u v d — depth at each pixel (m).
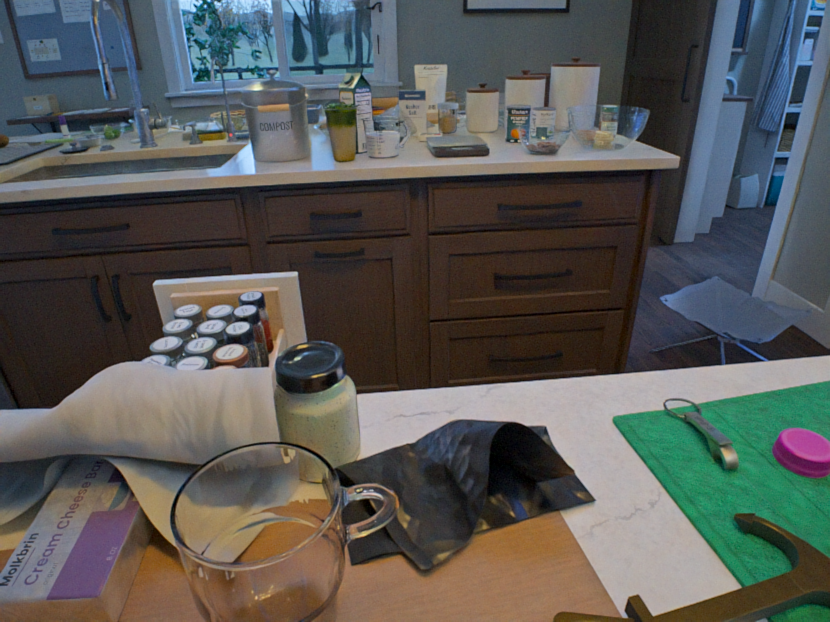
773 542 0.309
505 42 3.732
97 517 0.307
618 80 3.919
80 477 0.337
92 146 1.879
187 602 0.289
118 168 1.782
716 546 0.312
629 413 0.431
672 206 3.271
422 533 0.324
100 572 0.273
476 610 0.283
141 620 0.278
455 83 3.833
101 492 0.325
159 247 1.433
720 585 0.293
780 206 2.422
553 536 0.325
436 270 1.535
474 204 1.454
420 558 0.306
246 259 1.467
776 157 4.308
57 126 3.697
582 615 0.272
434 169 1.369
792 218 2.374
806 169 2.266
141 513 0.318
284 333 0.914
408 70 3.763
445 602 0.287
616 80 3.918
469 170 1.378
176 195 1.387
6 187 1.320
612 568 0.307
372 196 1.419
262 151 1.449
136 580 0.301
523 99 1.777
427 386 1.746
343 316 1.587
